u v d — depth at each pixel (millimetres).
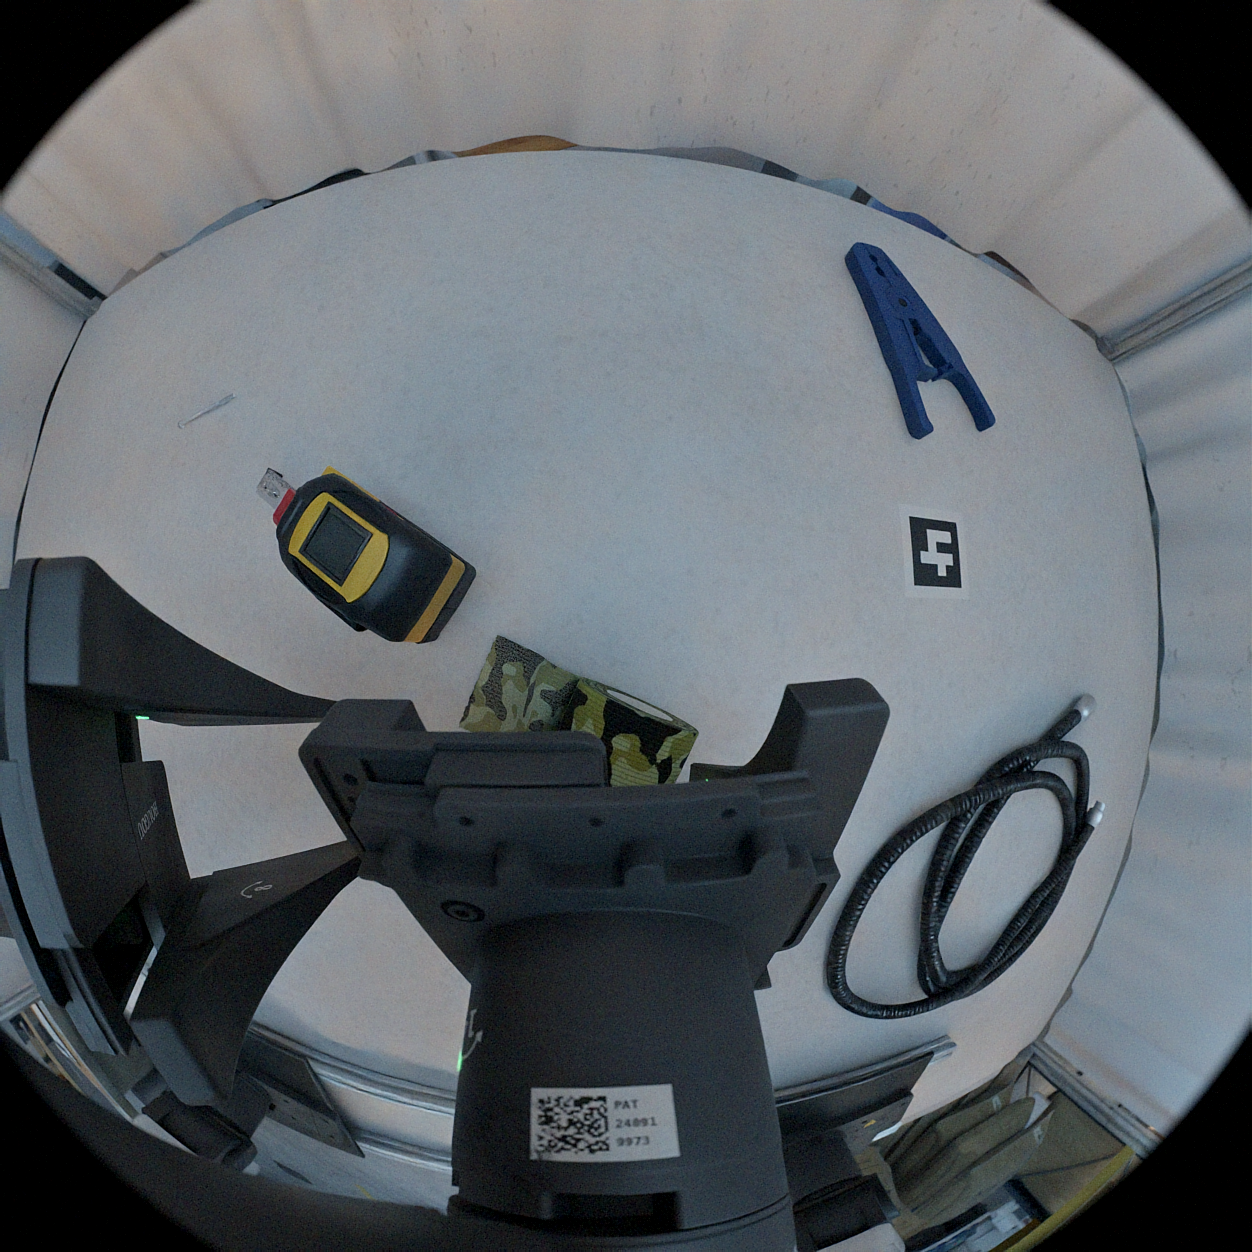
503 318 223
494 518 219
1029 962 229
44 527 193
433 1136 196
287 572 212
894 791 225
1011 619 234
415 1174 875
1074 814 221
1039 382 246
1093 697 223
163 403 208
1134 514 251
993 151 132
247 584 210
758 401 228
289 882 88
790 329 232
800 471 228
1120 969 175
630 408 224
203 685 72
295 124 142
